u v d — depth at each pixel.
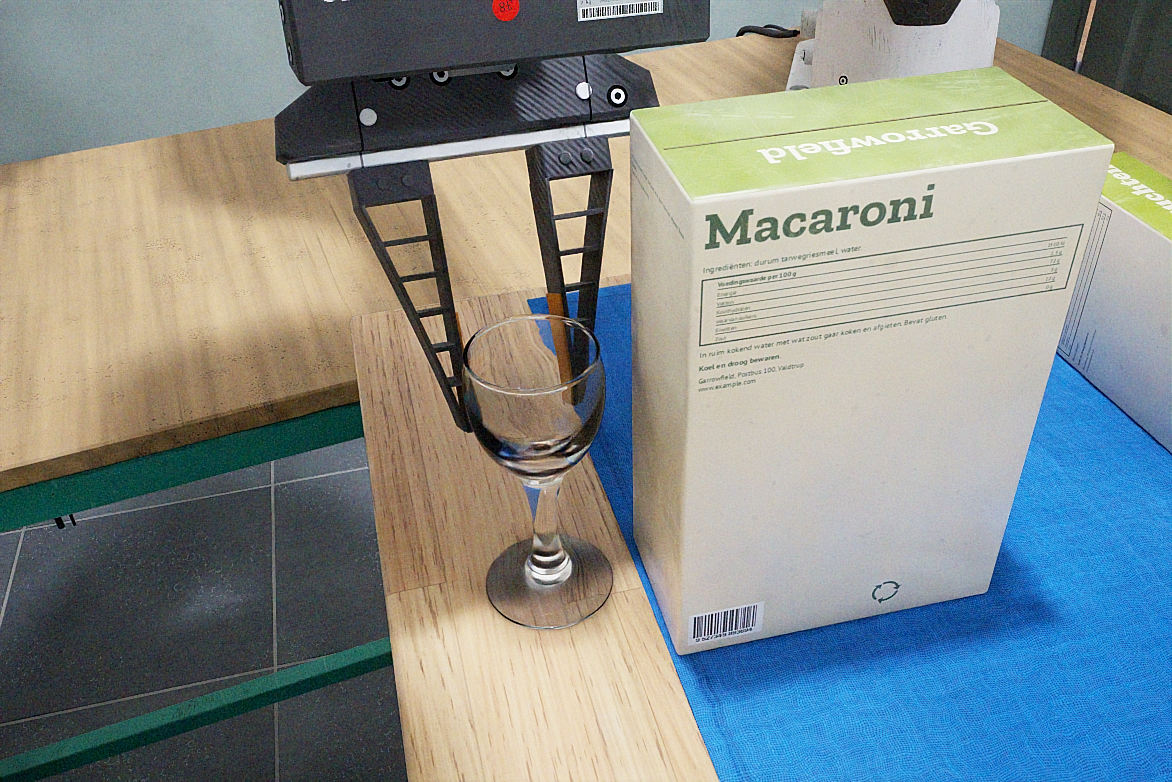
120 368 0.637
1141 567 0.417
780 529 0.360
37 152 2.019
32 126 1.990
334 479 1.814
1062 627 0.395
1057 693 0.372
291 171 0.355
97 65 1.955
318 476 1.823
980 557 0.394
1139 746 0.354
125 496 0.606
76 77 1.958
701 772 0.353
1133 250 0.467
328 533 1.709
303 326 0.668
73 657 1.523
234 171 0.854
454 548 0.439
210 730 1.416
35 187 0.842
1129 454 0.471
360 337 0.568
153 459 0.599
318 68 0.290
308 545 1.689
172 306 0.692
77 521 1.750
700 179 0.286
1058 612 0.401
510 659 0.393
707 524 0.351
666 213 0.303
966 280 0.314
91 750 1.245
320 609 1.580
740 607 0.380
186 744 1.400
